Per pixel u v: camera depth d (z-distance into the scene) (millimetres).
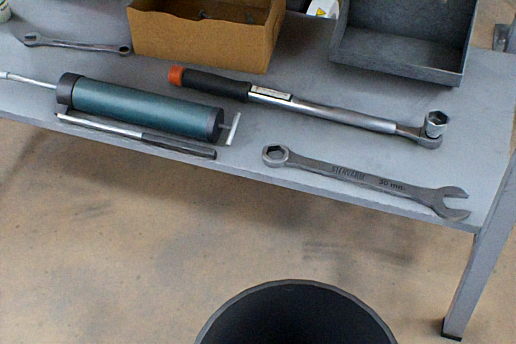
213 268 1385
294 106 1217
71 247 1416
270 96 1220
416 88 1280
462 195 1113
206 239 1429
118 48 1337
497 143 1194
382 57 1330
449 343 1282
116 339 1287
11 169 1547
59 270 1382
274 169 1157
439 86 1284
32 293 1349
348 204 1486
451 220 1088
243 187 1515
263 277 1371
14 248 1415
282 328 1139
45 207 1481
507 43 1330
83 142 1599
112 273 1377
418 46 1350
